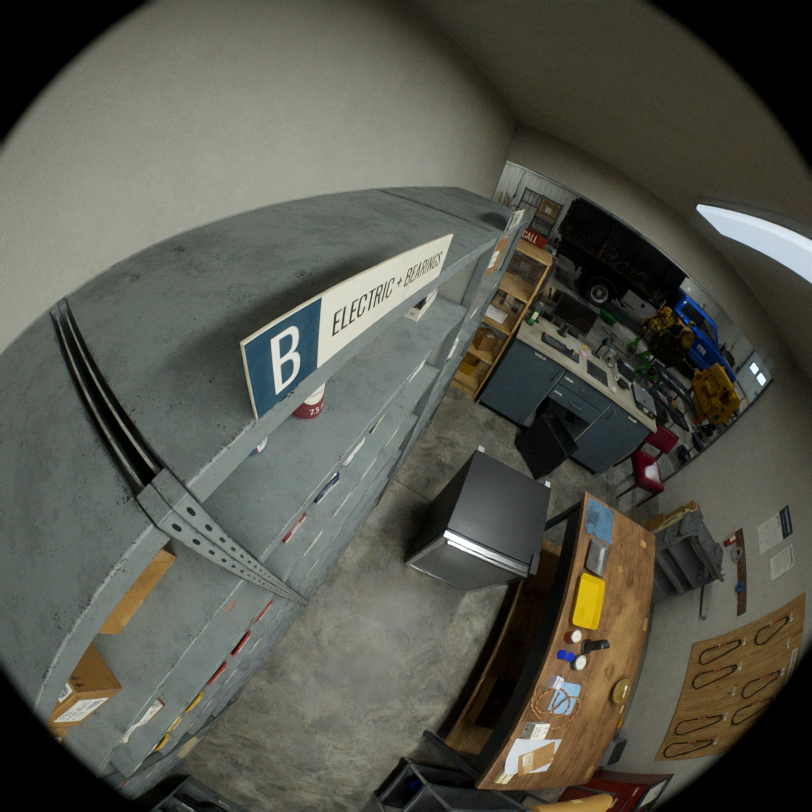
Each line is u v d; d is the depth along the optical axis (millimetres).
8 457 90
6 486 77
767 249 348
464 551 1305
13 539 61
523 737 625
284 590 609
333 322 225
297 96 372
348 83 430
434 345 741
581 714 691
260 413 197
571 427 2985
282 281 320
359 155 676
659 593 1684
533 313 2440
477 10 230
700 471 2298
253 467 435
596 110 629
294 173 544
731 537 1338
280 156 474
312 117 451
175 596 275
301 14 169
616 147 953
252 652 795
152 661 196
